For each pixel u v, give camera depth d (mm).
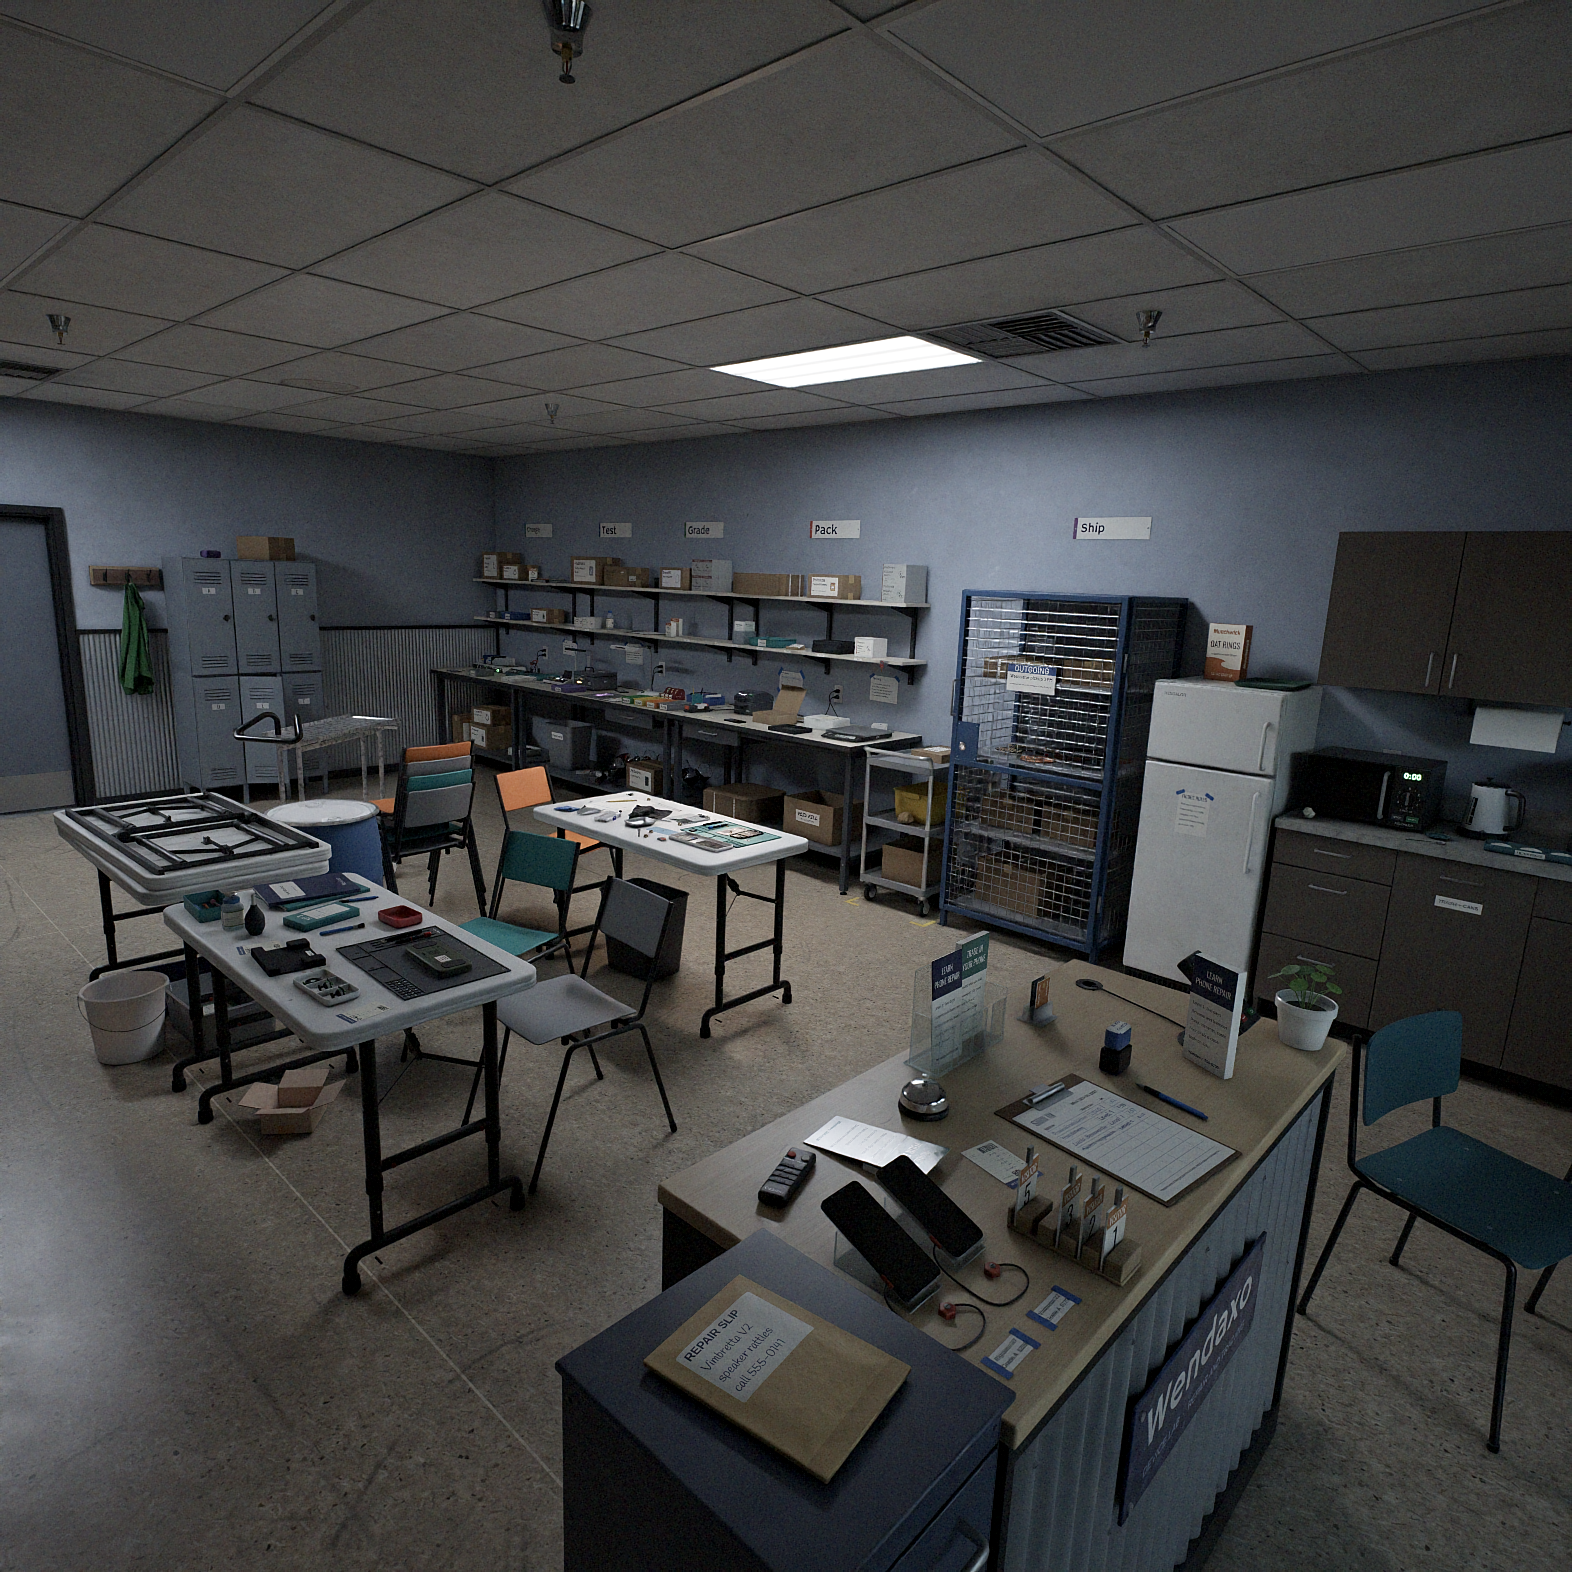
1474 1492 2075
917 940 5130
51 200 2759
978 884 5382
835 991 4460
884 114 2059
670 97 2021
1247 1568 1895
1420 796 3948
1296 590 4552
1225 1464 1929
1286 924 4195
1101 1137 1613
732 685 7188
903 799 5615
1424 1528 1990
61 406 6614
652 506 7539
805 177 2400
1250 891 4267
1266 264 2899
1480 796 3905
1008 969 4791
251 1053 3707
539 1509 1959
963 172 2335
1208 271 2992
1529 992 3641
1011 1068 1840
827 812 5982
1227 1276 1677
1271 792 4168
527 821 7215
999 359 4254
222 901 3128
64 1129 3178
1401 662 4013
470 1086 3533
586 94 2022
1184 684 4359
